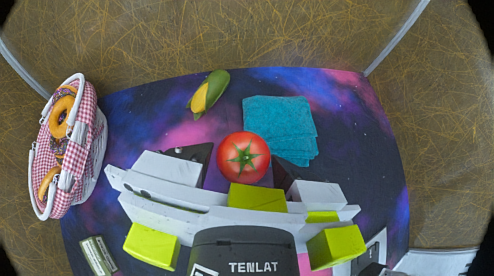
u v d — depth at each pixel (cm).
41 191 9.5
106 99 36.9
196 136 35.3
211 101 34.9
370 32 30.0
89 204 25.2
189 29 27.9
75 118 16.9
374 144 39.3
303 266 25.8
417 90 27.2
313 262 5.9
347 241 5.6
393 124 41.9
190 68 39.8
